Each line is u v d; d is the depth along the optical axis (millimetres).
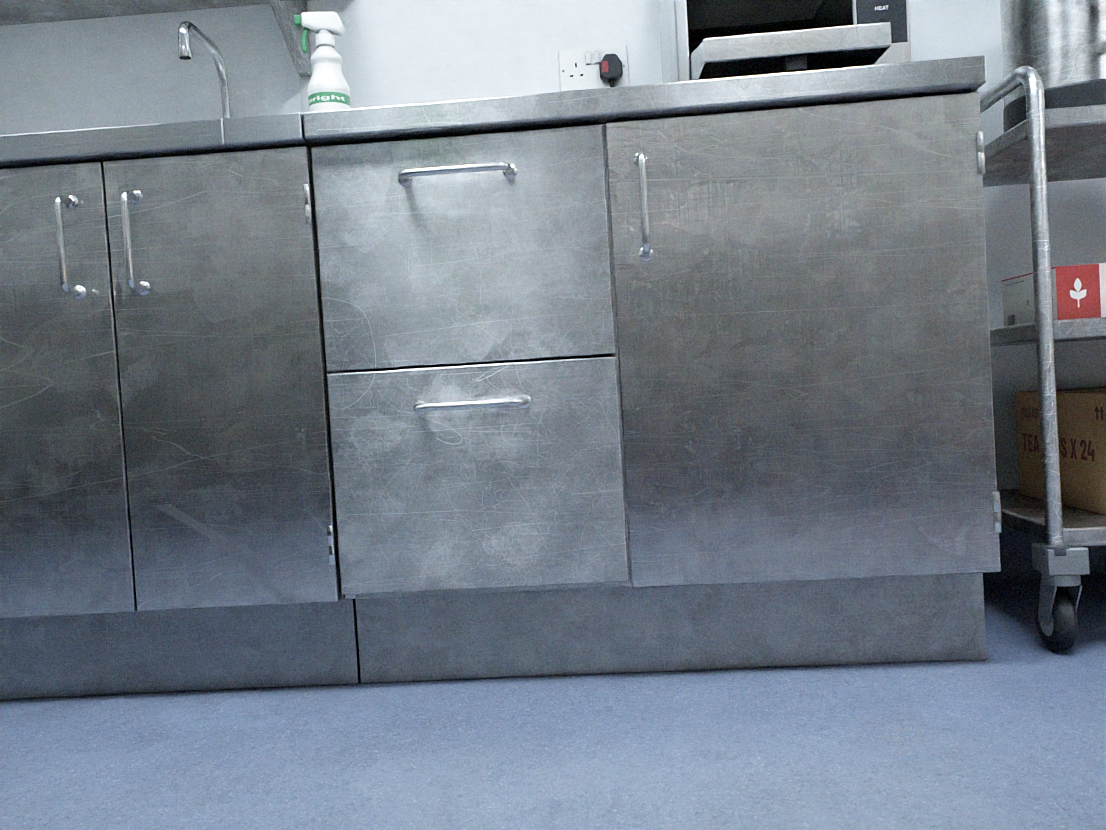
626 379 1465
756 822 1018
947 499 1440
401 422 1491
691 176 1448
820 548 1455
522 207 1467
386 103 2102
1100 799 1028
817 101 1430
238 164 1494
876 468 1445
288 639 1592
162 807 1151
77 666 1618
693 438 1462
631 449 1469
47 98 2152
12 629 1623
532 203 1466
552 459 1477
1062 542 1497
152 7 2092
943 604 1518
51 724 1483
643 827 1022
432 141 1472
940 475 1439
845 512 1450
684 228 1452
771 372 1450
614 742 1264
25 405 1530
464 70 2088
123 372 1518
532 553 1484
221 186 1497
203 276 1504
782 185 1440
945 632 1520
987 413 1432
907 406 1439
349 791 1161
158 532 1523
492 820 1060
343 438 1498
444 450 1488
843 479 1449
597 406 1470
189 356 1510
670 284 1456
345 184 1484
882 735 1235
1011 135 1587
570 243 1464
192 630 1603
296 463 1504
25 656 1623
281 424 1504
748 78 1413
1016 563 2044
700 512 1465
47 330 1523
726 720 1319
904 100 1424
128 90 2139
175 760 1299
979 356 1429
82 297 1515
